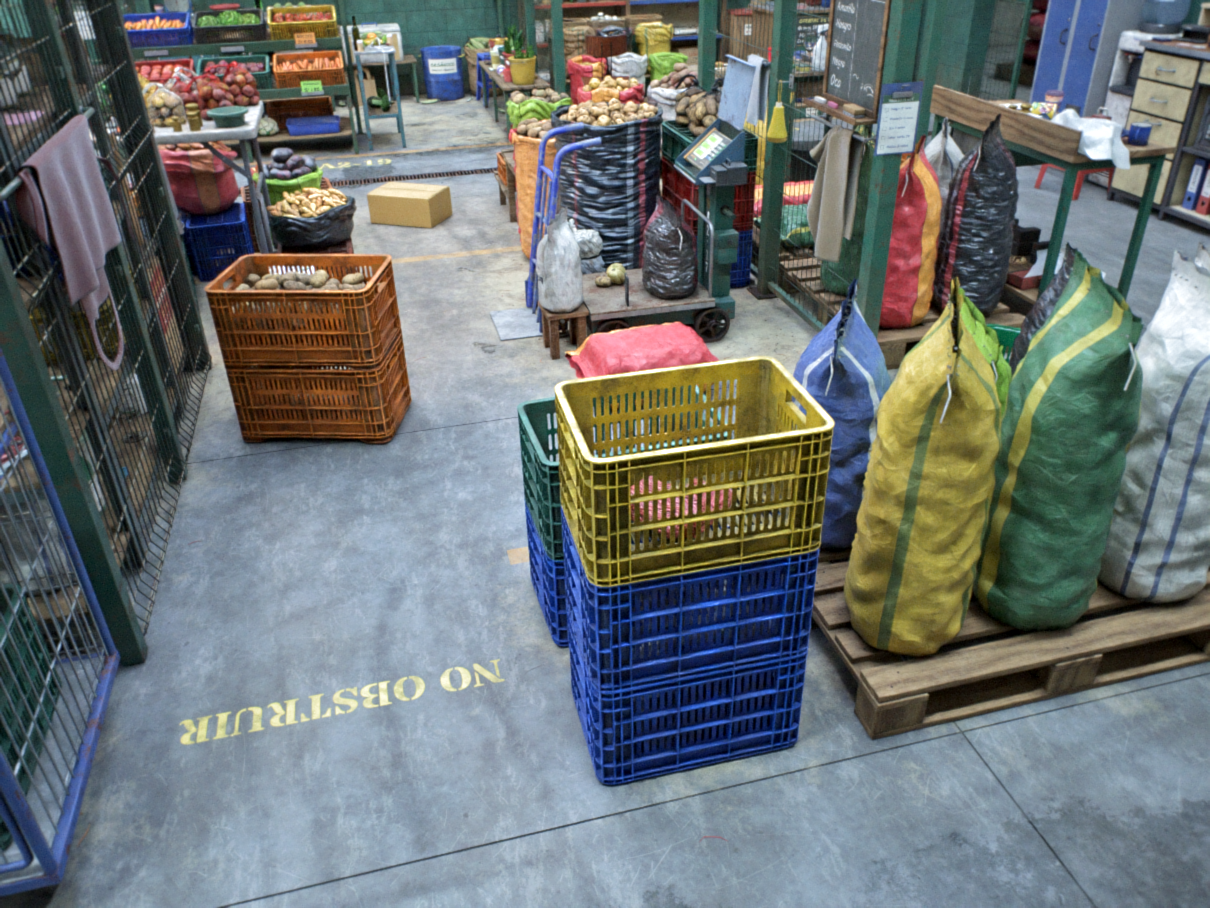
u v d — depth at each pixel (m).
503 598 2.870
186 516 3.280
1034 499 2.288
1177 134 5.647
